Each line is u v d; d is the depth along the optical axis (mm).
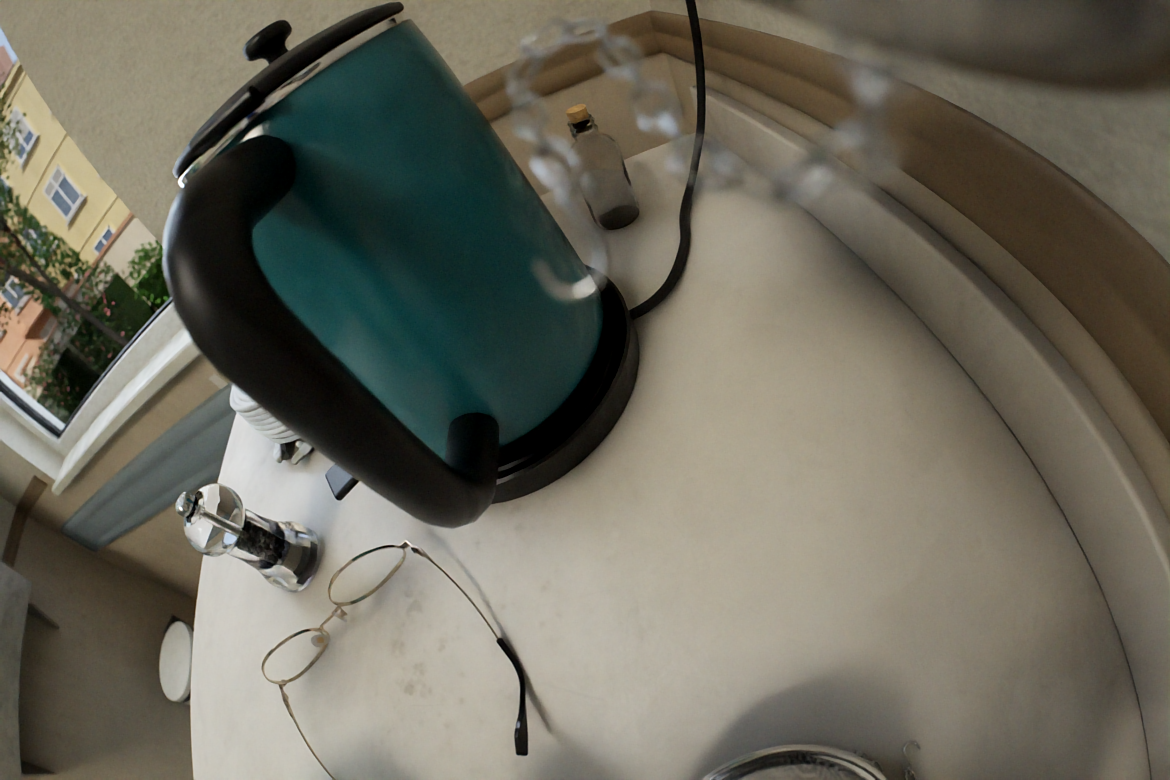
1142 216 60
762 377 230
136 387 546
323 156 120
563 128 467
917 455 174
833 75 191
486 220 167
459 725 176
